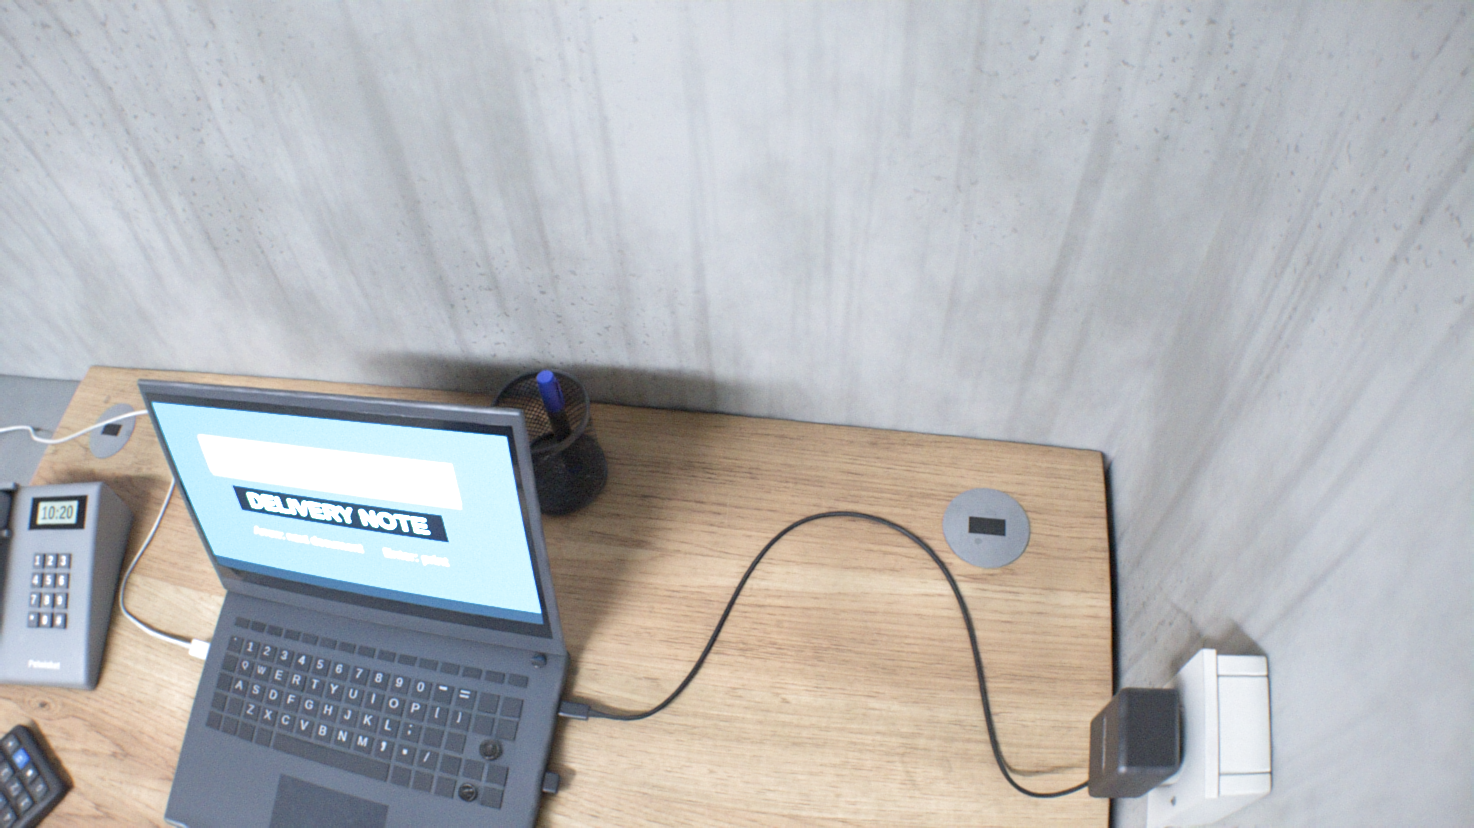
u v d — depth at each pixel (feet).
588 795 2.180
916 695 2.287
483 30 1.734
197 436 2.026
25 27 1.736
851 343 2.442
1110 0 1.463
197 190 2.198
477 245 2.307
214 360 2.929
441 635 2.355
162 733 2.247
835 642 2.376
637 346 2.579
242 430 1.984
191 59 1.797
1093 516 2.533
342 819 2.076
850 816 2.128
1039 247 2.046
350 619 2.384
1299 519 1.400
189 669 2.363
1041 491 2.585
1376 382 1.149
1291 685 1.335
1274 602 1.463
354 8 1.685
